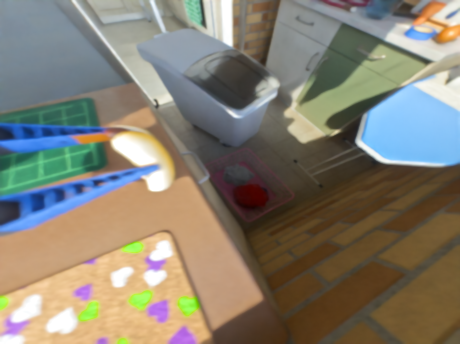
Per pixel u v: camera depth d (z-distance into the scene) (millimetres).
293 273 324
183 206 250
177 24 2472
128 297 190
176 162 289
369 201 534
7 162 278
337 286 242
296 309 236
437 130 371
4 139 137
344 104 1029
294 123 1467
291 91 1363
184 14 2126
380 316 175
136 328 177
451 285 174
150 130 326
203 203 253
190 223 237
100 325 178
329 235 420
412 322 157
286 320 223
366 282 226
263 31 1286
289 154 1293
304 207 891
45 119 331
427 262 217
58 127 153
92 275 200
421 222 308
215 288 199
